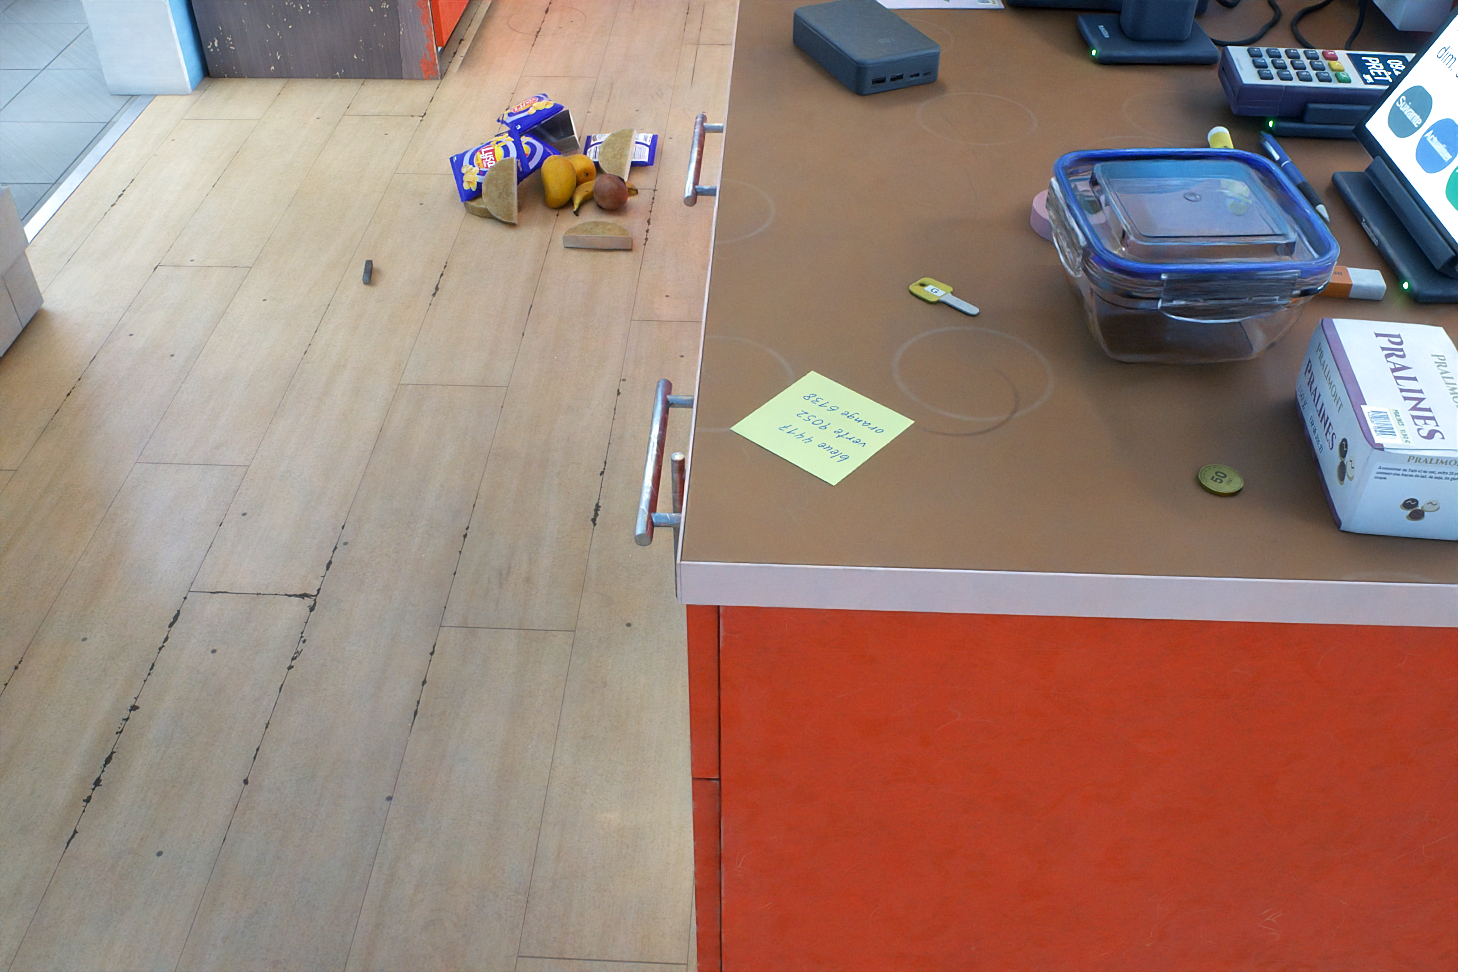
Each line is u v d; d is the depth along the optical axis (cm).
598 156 286.6
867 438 76.5
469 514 206.5
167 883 156.8
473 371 235.0
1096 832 82.7
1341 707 74.1
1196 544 69.9
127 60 317.3
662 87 324.0
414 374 234.4
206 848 160.6
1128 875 85.6
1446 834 81.5
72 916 153.3
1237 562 68.8
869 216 95.9
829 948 92.9
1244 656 71.8
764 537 70.3
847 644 72.5
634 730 174.6
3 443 220.0
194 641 186.3
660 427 94.1
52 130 309.0
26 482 212.4
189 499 209.2
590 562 198.5
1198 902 87.3
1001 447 76.0
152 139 304.6
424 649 185.3
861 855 85.4
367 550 200.4
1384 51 119.4
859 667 73.7
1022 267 90.7
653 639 186.8
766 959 94.3
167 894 155.7
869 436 76.7
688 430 222.3
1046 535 70.4
